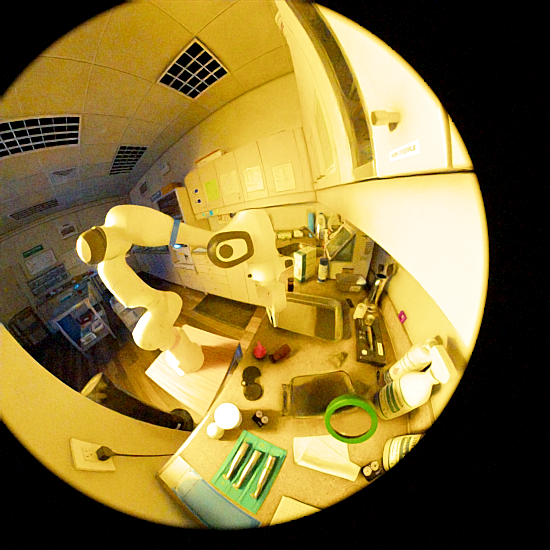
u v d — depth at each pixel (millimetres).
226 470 115
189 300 2418
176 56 434
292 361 379
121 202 3803
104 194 3027
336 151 229
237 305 1979
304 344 422
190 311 2116
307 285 736
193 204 2029
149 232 294
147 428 297
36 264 1808
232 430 220
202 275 2233
